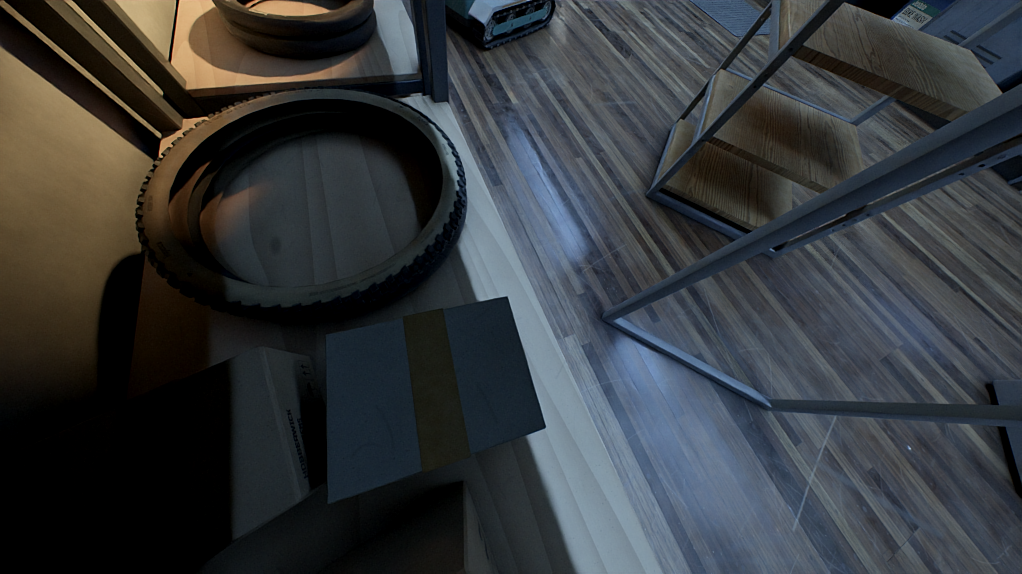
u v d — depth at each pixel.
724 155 1.037
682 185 0.929
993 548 0.628
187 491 0.238
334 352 0.285
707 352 0.743
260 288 0.349
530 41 1.332
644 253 0.861
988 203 1.265
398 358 0.290
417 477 0.351
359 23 0.693
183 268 0.342
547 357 0.440
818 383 0.748
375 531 0.323
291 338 0.401
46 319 0.315
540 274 0.776
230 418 0.265
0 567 0.241
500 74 1.176
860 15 0.689
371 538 0.320
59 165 0.371
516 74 1.193
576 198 0.923
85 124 0.420
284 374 0.314
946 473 0.688
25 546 0.213
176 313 0.394
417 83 0.740
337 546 0.313
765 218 0.915
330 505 0.328
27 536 0.216
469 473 0.360
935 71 0.589
